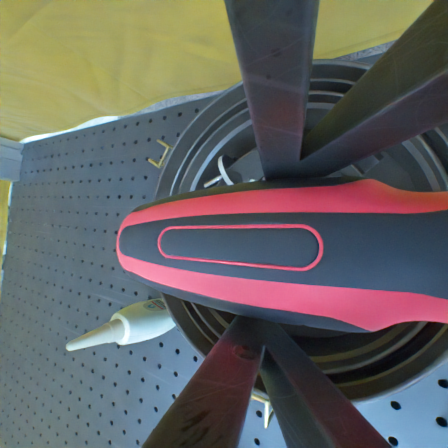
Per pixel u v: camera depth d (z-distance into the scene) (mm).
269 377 52
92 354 364
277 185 60
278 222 54
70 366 390
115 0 177
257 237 56
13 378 486
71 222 414
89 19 199
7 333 512
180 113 308
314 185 55
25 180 512
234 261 59
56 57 245
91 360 364
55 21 205
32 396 445
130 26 200
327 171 61
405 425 177
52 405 410
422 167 148
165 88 293
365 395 128
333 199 51
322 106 179
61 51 238
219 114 202
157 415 294
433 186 145
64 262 418
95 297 369
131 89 298
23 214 507
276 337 62
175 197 80
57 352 412
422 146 139
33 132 480
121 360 332
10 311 511
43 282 449
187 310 209
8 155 506
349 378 153
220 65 232
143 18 189
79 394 374
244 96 190
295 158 58
